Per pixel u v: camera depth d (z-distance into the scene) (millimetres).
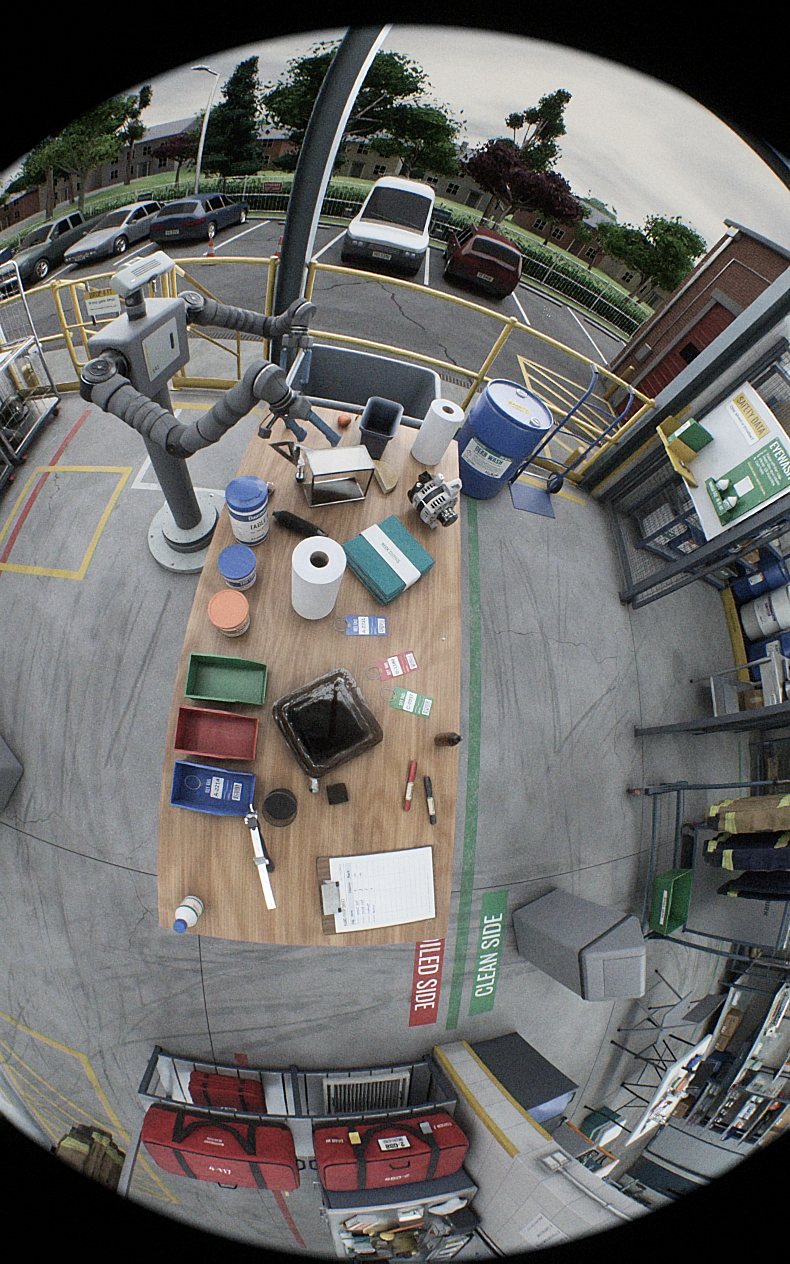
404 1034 1301
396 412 1171
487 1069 1051
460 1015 1415
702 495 1857
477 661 2085
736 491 1574
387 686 993
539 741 2061
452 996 1451
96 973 930
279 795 826
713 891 1701
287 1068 1044
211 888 703
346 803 871
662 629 2757
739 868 1170
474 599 2202
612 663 2427
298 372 1500
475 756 1916
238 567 867
